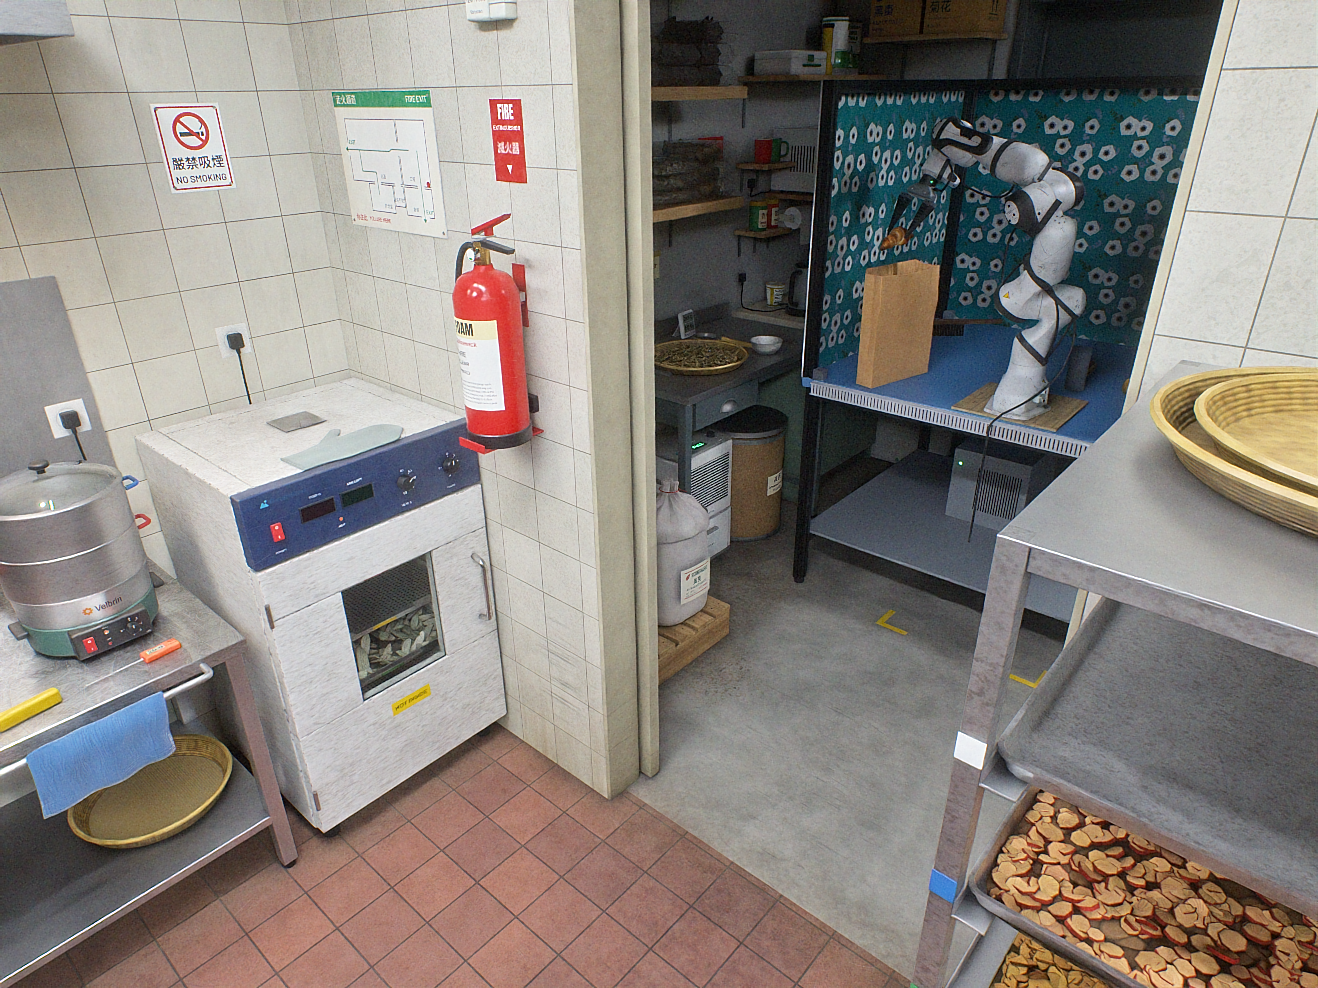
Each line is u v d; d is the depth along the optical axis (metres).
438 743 2.399
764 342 3.392
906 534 3.275
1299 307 0.969
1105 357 3.201
